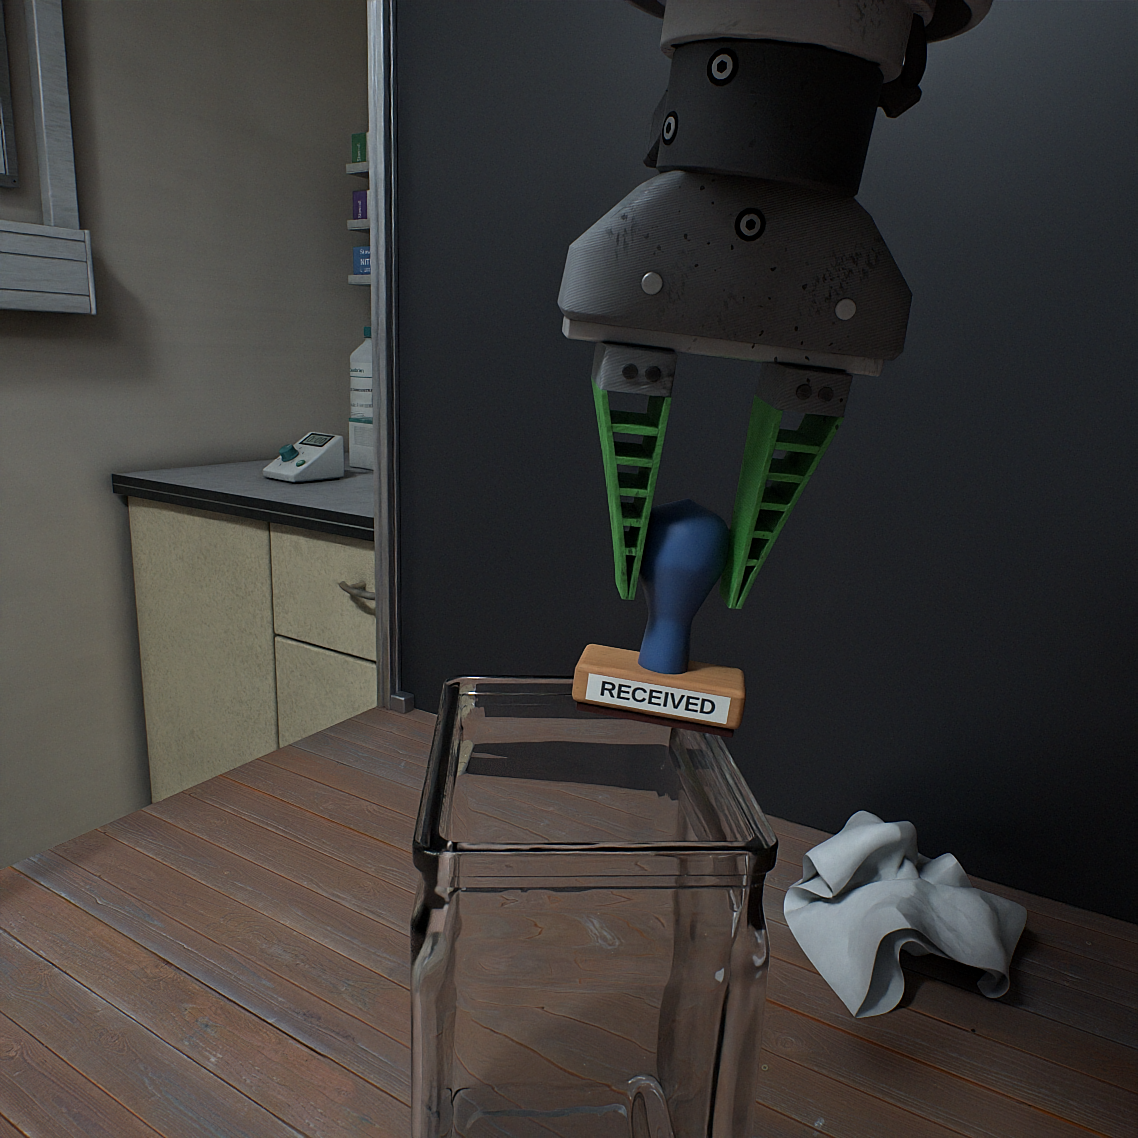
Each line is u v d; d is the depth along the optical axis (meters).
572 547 0.838
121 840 0.702
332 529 1.135
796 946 0.604
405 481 0.932
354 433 1.539
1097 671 0.625
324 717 1.239
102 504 1.385
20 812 1.348
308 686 1.246
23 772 1.343
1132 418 0.587
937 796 0.699
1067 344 0.599
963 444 0.644
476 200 0.825
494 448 0.865
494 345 0.843
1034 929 0.631
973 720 0.675
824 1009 0.545
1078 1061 0.510
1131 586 0.605
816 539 0.714
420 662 0.967
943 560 0.666
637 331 0.252
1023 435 0.623
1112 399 0.591
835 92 0.214
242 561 1.276
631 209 0.231
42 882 0.643
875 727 0.716
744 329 0.244
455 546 0.912
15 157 1.191
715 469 0.748
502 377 0.845
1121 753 0.626
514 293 0.821
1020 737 0.659
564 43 0.752
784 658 0.746
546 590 0.862
